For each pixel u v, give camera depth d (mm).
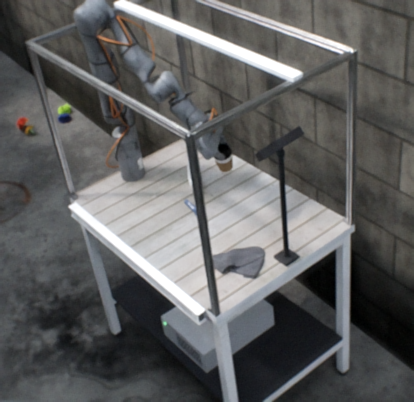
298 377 2548
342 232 2311
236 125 3083
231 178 2625
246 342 2653
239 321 2624
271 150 1948
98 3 2186
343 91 2382
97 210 2556
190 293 2158
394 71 2142
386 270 2620
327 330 2673
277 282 2191
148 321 2814
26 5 4737
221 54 2932
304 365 2552
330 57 2362
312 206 2436
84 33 2216
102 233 2449
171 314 2691
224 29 2831
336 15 2249
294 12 2418
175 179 2660
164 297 2914
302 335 2667
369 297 2794
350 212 2295
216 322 2078
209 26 2916
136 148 2613
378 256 2624
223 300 2118
